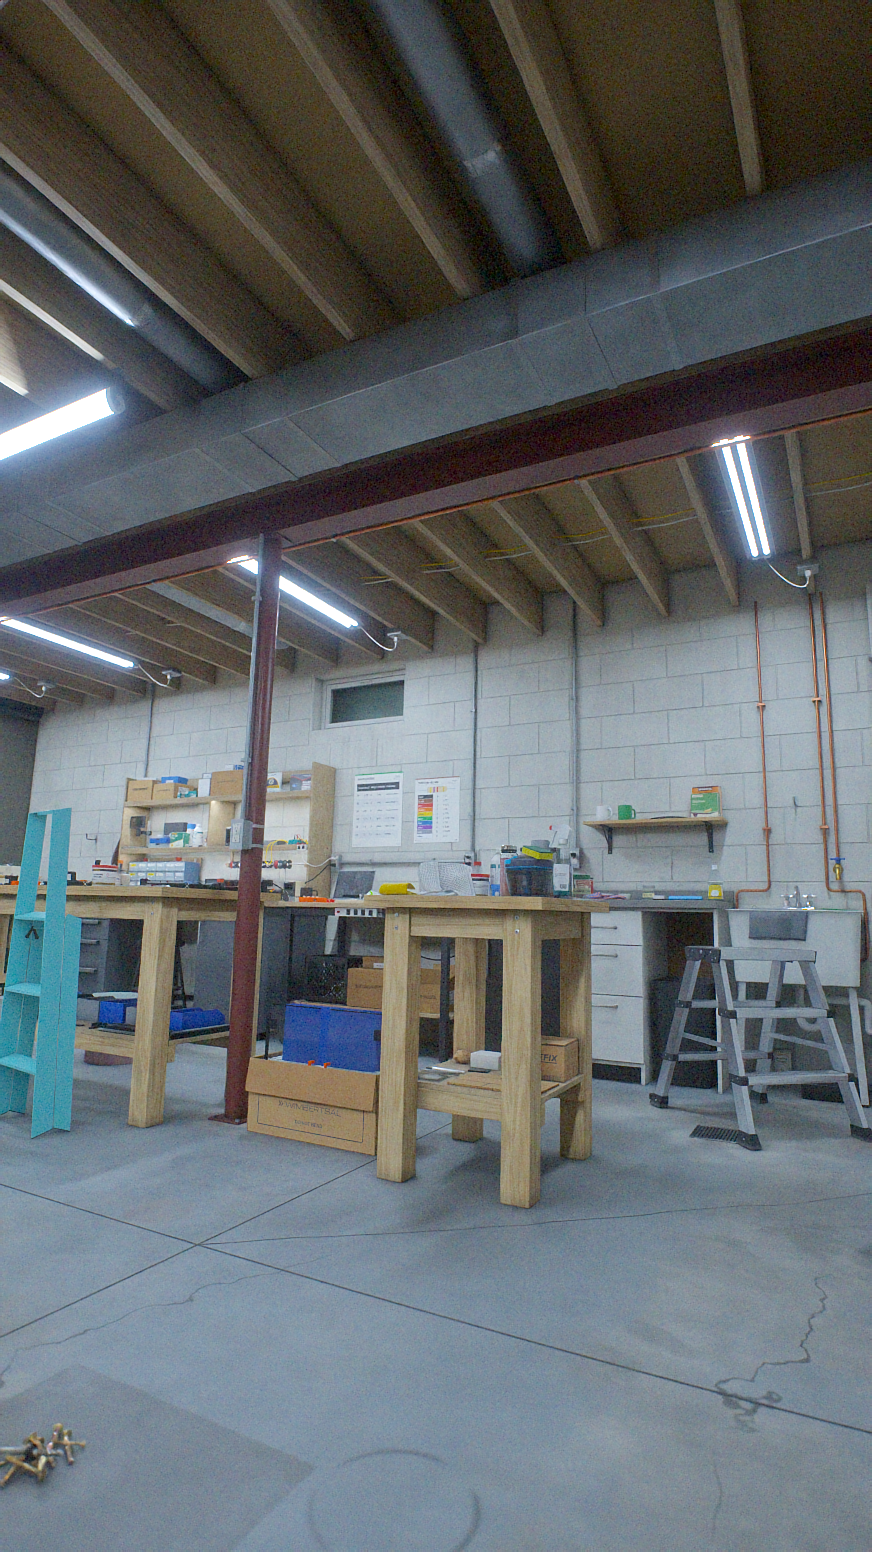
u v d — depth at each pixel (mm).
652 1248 1913
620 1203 2219
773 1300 1651
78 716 7200
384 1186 2318
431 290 2657
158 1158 2515
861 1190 2349
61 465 3148
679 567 4726
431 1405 1271
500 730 5168
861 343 2394
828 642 4316
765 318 2103
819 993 3144
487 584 4372
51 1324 1481
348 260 2479
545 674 5082
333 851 5632
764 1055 3438
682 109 2017
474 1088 2395
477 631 5206
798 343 2427
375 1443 1173
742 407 2547
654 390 2649
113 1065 3975
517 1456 1150
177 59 1834
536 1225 2047
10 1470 1065
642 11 1790
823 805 4164
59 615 5177
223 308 2544
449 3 1640
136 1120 2876
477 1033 2875
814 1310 1608
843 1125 3114
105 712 7032
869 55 1862
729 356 2525
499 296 2264
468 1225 2038
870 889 4030
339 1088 2698
